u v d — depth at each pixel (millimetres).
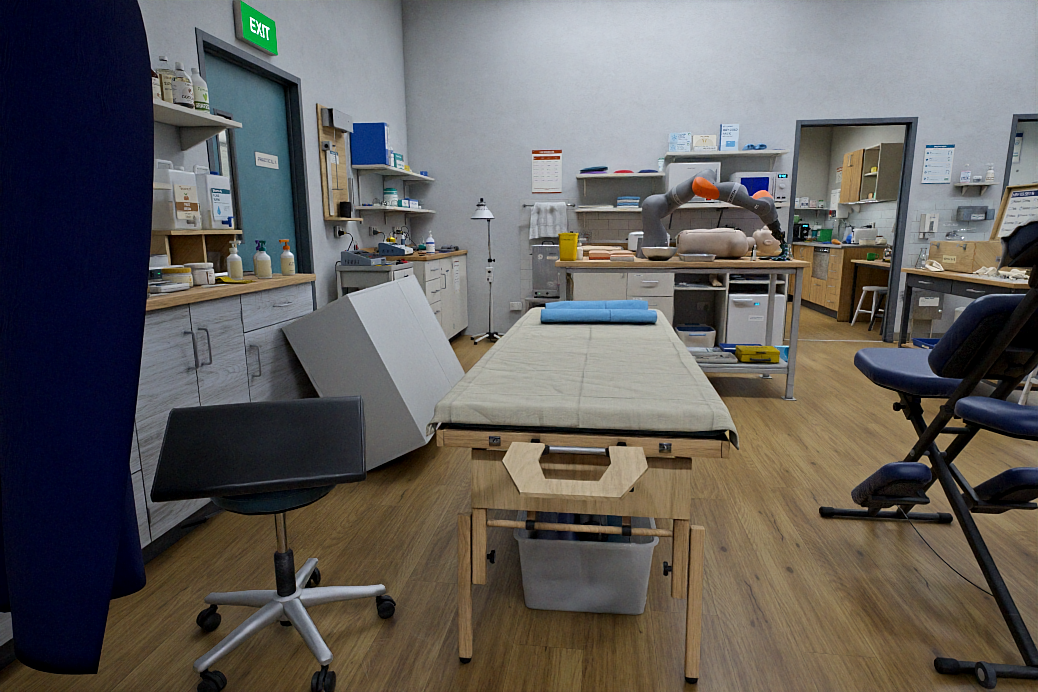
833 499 2544
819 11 5505
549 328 2566
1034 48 5343
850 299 7251
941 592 1894
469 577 1565
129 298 1020
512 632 1717
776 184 5456
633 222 6068
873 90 5570
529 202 6164
